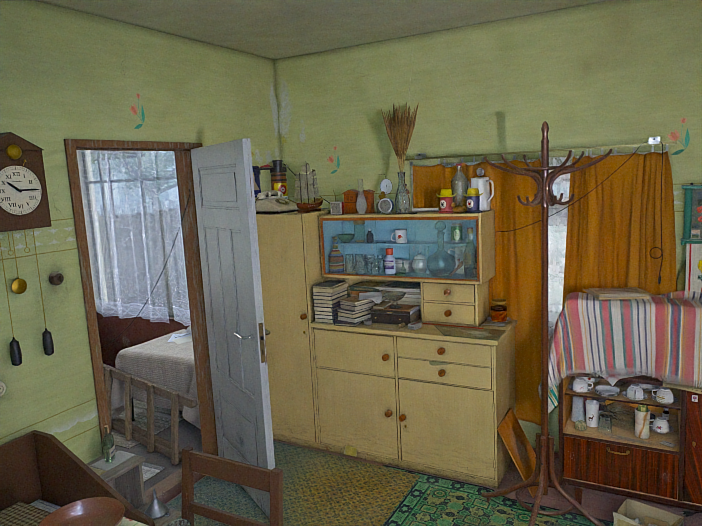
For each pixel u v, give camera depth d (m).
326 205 3.965
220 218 3.027
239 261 2.892
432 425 3.266
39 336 2.542
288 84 3.958
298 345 3.635
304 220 3.464
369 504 3.058
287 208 3.653
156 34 3.068
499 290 3.411
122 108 2.891
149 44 3.029
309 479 3.349
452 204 3.178
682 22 2.824
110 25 2.816
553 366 2.841
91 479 2.326
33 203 2.385
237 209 2.813
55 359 2.612
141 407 4.565
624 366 2.736
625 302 2.709
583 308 2.785
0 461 2.357
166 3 2.611
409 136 3.305
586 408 2.938
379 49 3.600
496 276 3.408
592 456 2.831
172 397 3.587
